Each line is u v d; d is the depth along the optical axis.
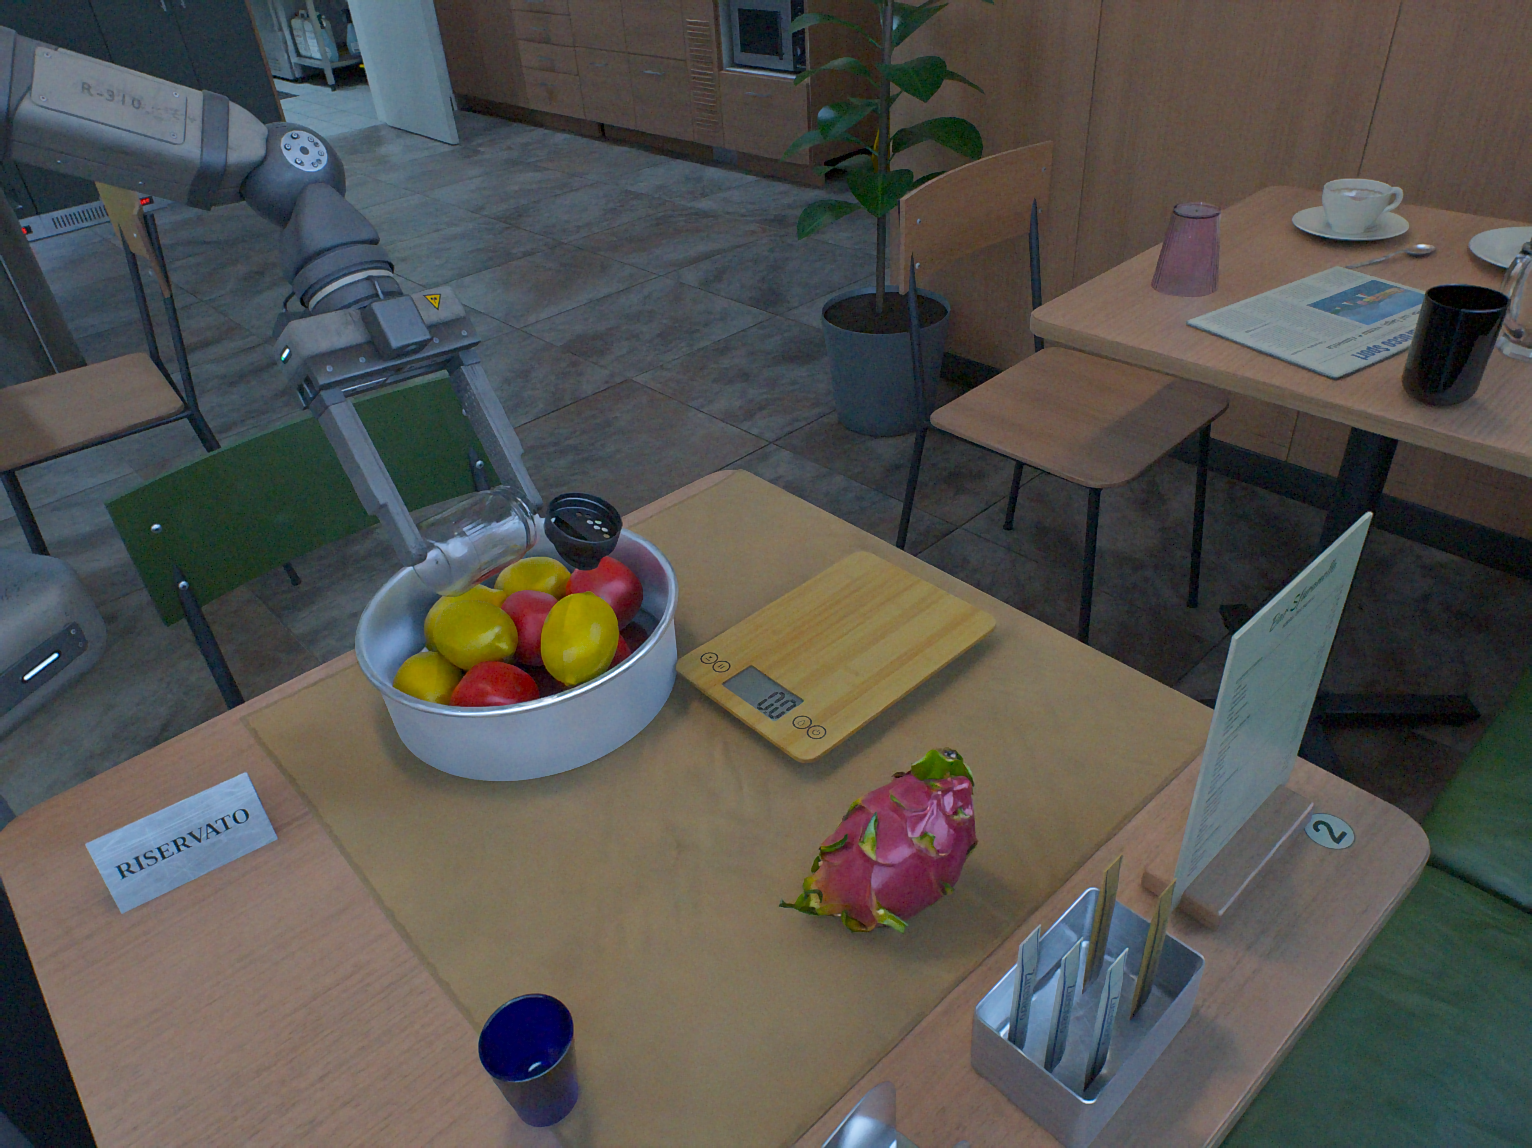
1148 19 2.112
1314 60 1.928
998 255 2.626
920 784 0.612
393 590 0.844
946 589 0.907
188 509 1.082
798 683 0.793
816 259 3.799
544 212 4.508
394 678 0.793
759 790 0.736
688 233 4.141
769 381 3.005
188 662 2.132
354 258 0.724
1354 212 1.483
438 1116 0.564
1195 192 2.195
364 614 0.808
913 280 1.712
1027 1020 0.546
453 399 1.215
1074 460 1.656
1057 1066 0.561
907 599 0.867
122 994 0.639
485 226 4.404
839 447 2.665
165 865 0.699
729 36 4.537
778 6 4.268
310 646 2.147
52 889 0.710
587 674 0.728
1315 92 1.950
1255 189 2.104
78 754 1.932
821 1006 0.600
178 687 2.070
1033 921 0.636
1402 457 2.123
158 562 1.073
